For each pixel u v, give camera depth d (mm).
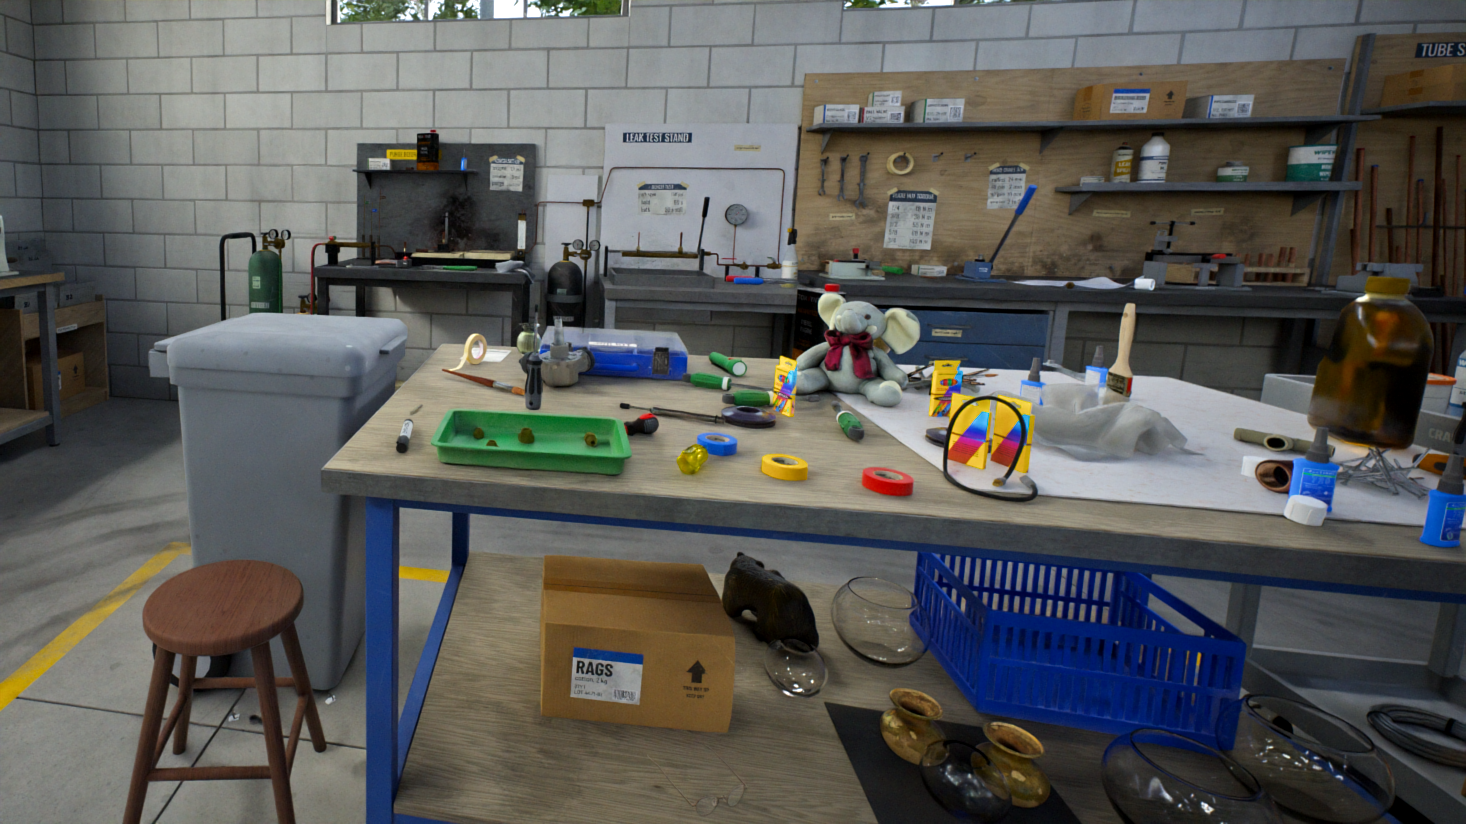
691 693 1330
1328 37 3122
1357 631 2105
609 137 3635
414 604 2130
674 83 3580
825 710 1403
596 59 3629
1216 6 3172
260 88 3946
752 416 1288
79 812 1385
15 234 4064
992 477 1045
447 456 1072
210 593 1353
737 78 3527
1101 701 1358
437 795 1184
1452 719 1480
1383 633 2098
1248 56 3175
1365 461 1049
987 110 3341
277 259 3758
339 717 1650
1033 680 1379
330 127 3907
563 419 1219
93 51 4087
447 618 1730
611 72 3625
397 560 1142
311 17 3850
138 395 4308
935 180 3413
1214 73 3182
